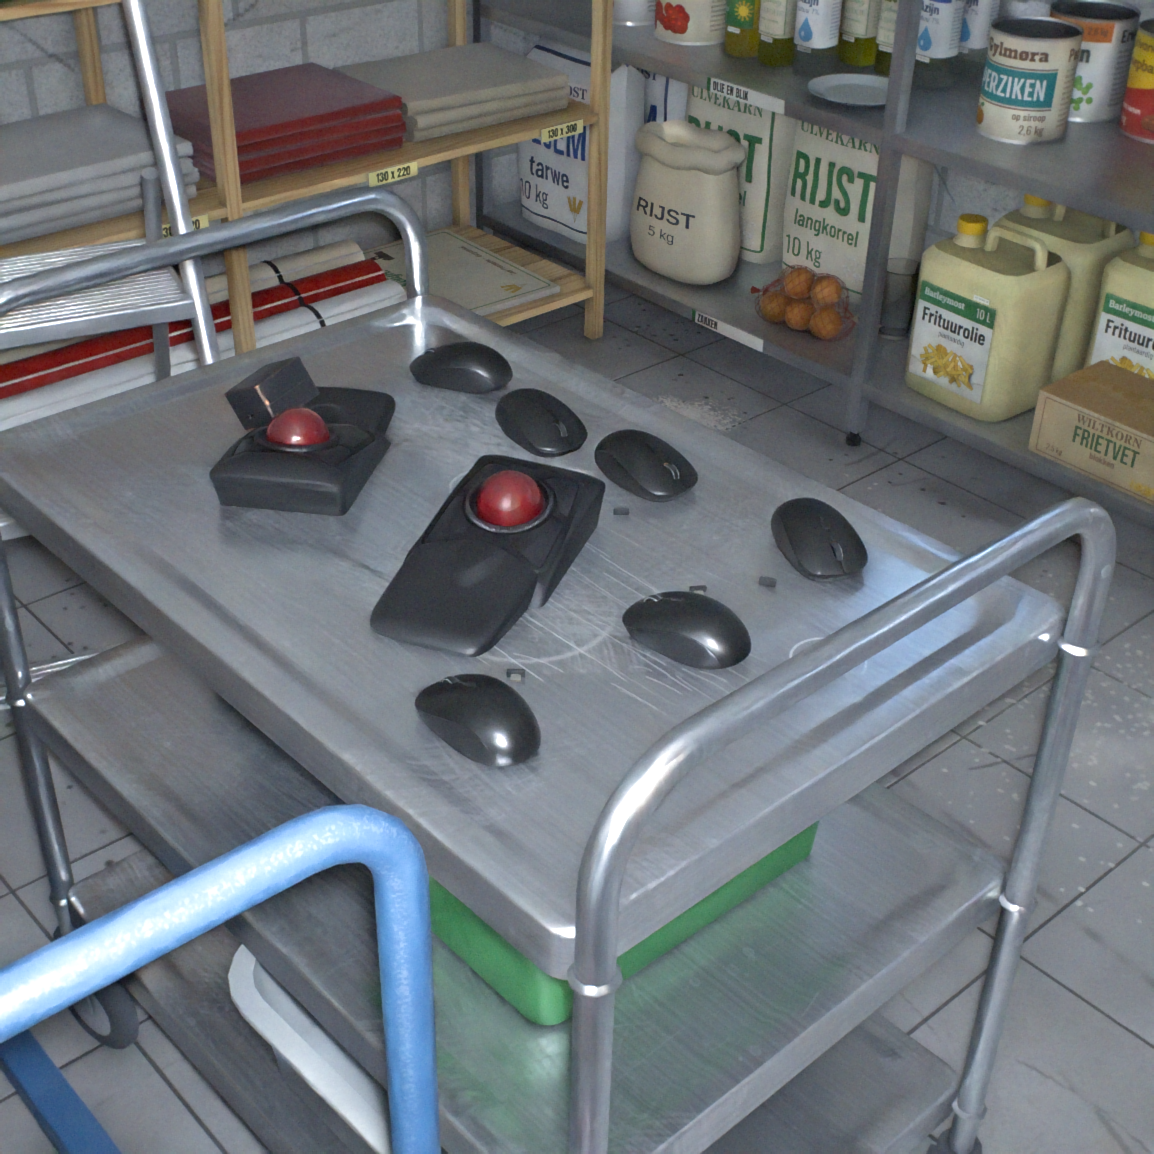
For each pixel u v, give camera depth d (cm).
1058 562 277.3
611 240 361.4
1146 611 265.0
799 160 331.6
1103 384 277.4
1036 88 268.1
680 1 318.9
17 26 288.4
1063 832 219.0
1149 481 265.0
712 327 328.8
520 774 106.6
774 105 294.9
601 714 112.2
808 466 304.4
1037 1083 183.2
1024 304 278.3
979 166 266.2
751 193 344.3
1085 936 202.7
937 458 308.0
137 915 64.0
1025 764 231.1
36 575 267.7
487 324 165.7
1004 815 221.7
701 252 334.4
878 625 98.6
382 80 314.2
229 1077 152.2
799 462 305.6
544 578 123.8
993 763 231.2
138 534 131.0
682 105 359.9
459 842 100.1
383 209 164.2
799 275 319.7
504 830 101.9
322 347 161.4
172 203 199.9
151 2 303.5
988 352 283.1
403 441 145.3
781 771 106.4
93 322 197.6
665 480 136.3
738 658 115.9
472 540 125.6
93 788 150.0
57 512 132.5
